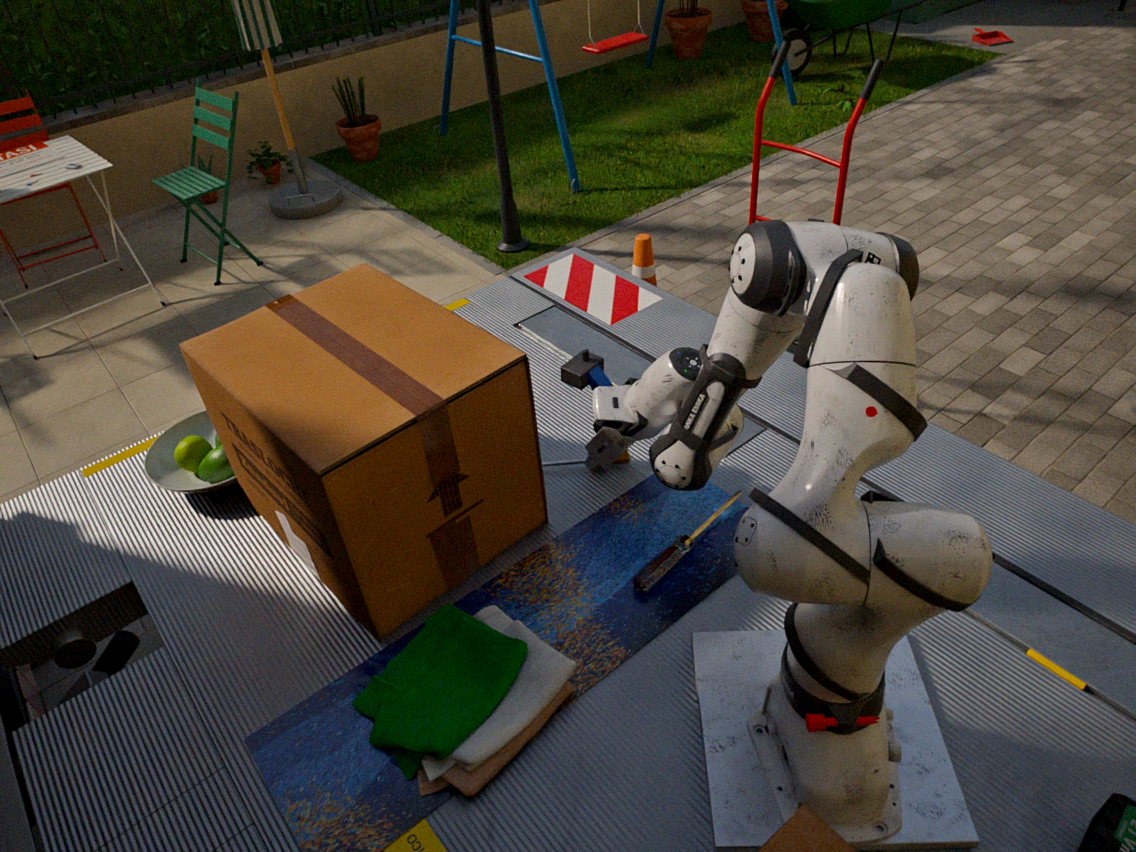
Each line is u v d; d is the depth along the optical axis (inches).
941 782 38.41
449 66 201.40
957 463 56.43
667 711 43.21
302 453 40.75
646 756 41.31
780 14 261.48
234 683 46.48
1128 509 96.29
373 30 211.44
